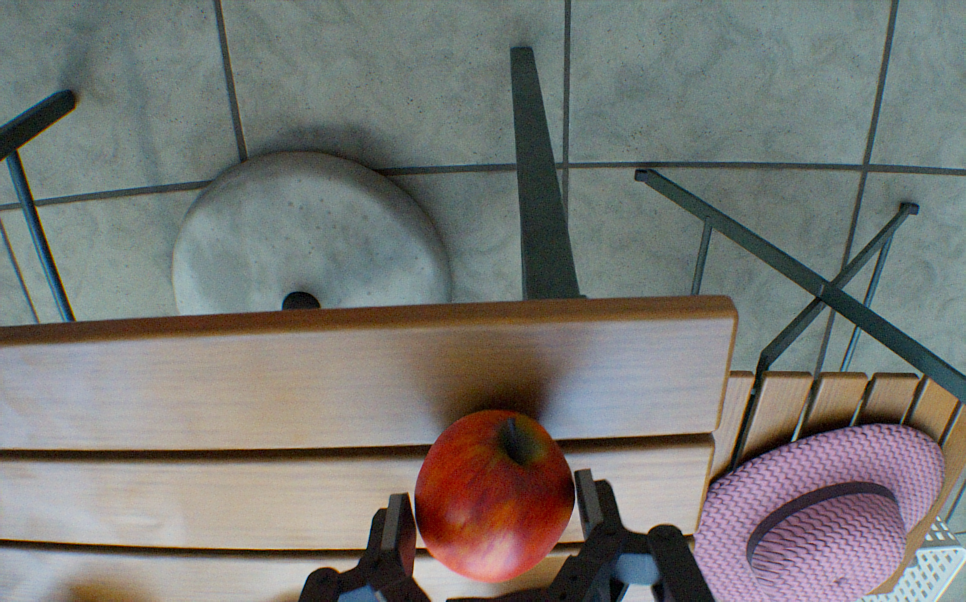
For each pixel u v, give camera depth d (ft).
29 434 1.010
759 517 2.419
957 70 3.120
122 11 2.718
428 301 3.480
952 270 3.797
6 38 2.699
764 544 2.383
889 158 3.389
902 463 2.346
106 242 3.359
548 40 2.987
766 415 2.276
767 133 3.287
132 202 3.250
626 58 3.050
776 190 3.464
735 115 3.228
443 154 3.263
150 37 2.805
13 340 0.917
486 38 2.965
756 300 3.838
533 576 1.264
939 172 3.445
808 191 3.474
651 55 3.047
